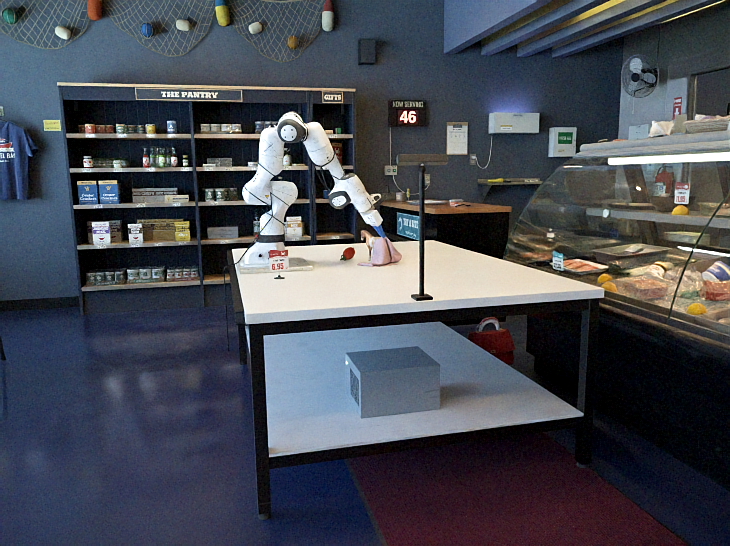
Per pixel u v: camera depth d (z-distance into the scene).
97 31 4.915
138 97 4.723
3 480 2.205
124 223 5.198
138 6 4.959
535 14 4.729
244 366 3.502
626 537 1.794
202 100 4.843
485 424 2.093
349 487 2.119
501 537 1.803
